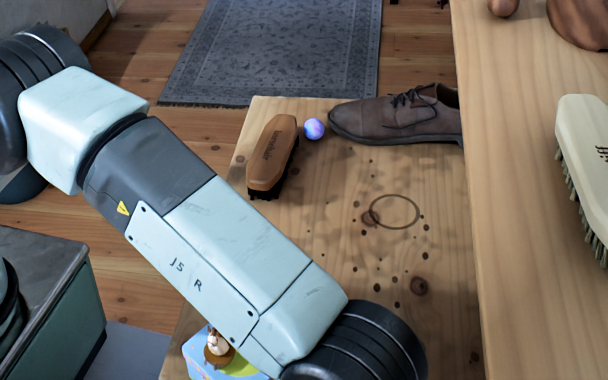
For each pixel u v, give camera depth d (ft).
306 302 1.460
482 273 1.467
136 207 1.575
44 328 2.961
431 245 3.178
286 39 9.788
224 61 9.469
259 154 3.668
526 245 1.516
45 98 1.730
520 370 1.270
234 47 9.762
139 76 9.428
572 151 1.583
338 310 1.497
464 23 2.373
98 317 3.369
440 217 3.320
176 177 1.604
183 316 3.003
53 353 3.034
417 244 3.193
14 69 1.788
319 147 3.883
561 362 1.273
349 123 3.887
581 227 1.541
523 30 2.288
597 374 1.246
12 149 1.749
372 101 3.947
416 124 3.741
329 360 1.376
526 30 2.285
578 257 1.472
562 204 1.607
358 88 8.524
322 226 3.361
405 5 10.267
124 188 1.585
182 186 1.589
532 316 1.363
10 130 1.729
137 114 1.708
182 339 2.902
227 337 1.517
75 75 1.825
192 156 1.668
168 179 1.592
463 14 2.427
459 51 2.224
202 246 1.497
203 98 8.749
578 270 1.443
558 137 1.679
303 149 3.884
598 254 1.455
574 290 1.403
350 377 1.343
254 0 10.981
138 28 10.661
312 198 3.537
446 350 2.713
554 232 1.538
